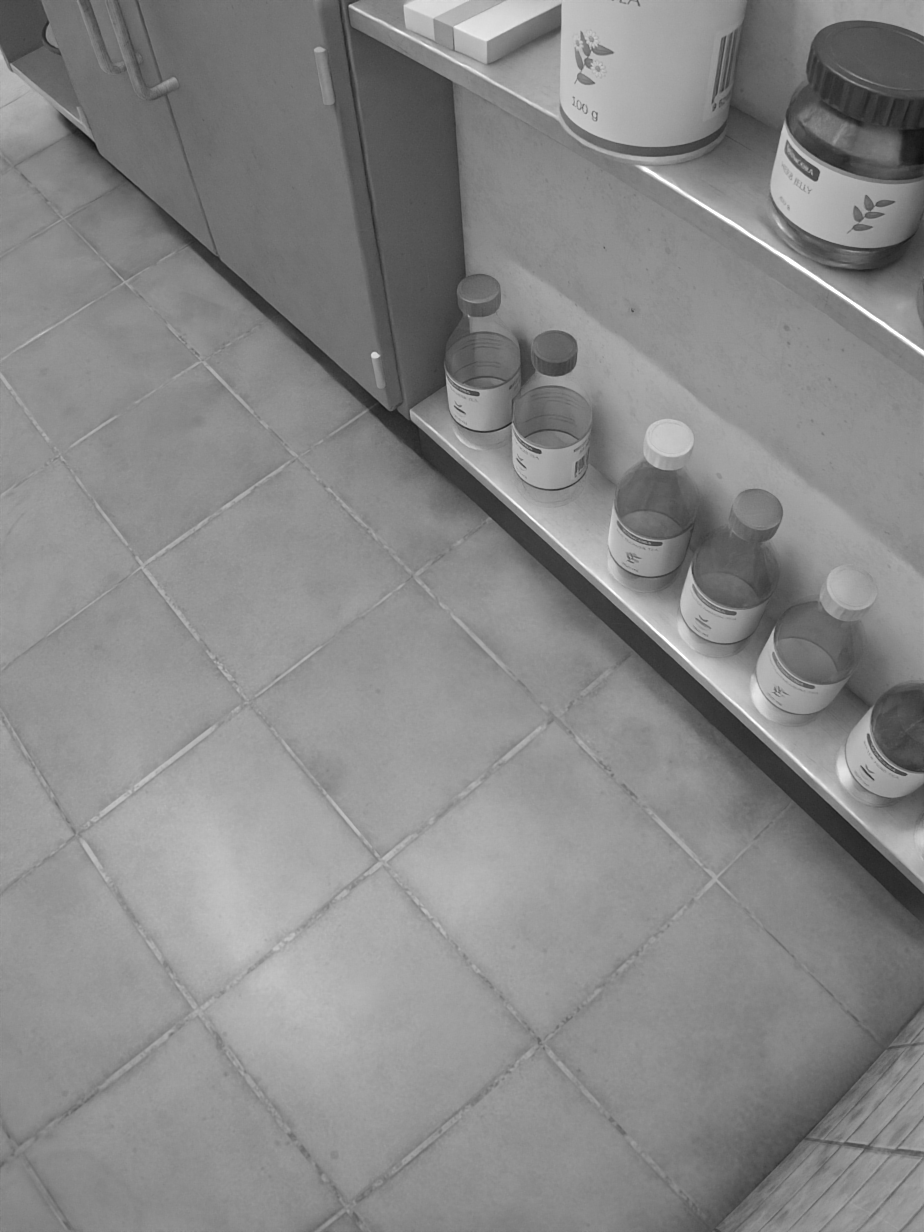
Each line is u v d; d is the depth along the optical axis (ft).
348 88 1.919
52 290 3.821
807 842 2.584
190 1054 2.372
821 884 2.524
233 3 1.968
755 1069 2.299
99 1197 2.185
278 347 3.570
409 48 1.692
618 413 2.470
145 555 3.139
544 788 2.699
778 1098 2.259
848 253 1.303
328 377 3.482
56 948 2.515
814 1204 1.720
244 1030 2.401
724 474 2.261
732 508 2.022
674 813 2.646
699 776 2.694
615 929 2.498
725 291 1.850
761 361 1.899
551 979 2.442
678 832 2.619
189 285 3.773
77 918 2.557
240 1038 2.391
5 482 3.325
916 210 1.221
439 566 3.068
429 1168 2.219
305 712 2.842
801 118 1.185
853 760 2.153
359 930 2.525
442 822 2.663
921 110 1.075
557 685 2.851
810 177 1.210
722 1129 2.231
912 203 1.201
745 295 1.811
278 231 2.649
